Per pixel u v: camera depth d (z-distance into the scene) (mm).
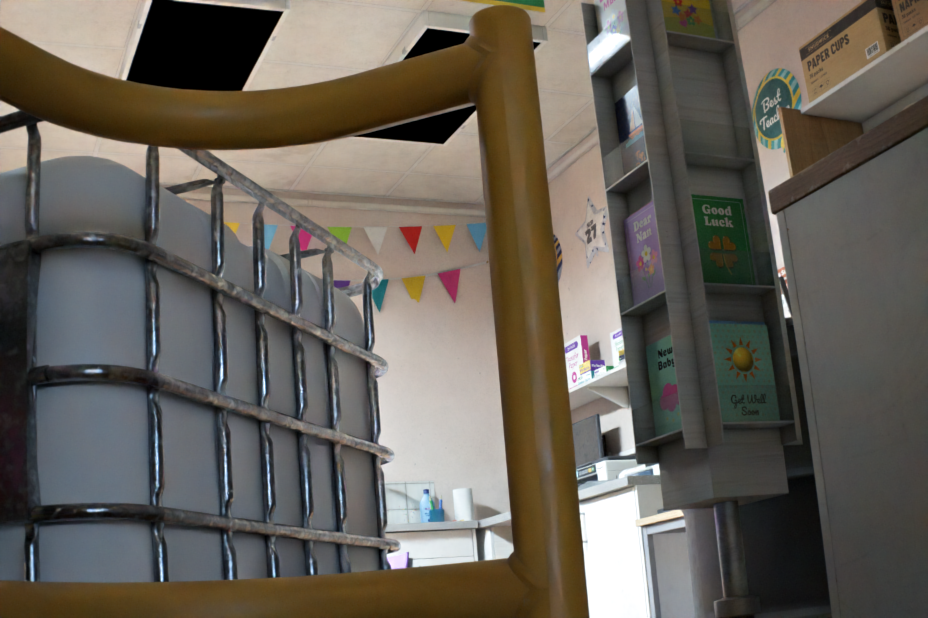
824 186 1619
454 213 7531
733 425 2001
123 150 6332
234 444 2128
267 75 5670
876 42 4107
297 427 2314
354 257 2744
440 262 7428
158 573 1797
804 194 1656
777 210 1713
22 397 1756
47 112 1430
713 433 1994
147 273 1919
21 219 1878
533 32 5407
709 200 2139
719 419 1980
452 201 7559
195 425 2008
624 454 6242
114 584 1364
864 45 4167
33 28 4975
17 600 1211
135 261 1913
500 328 1409
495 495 7157
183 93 1558
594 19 2360
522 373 1379
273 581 1441
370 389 2760
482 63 1477
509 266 1412
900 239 1479
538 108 1481
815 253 1634
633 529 5062
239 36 5122
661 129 2151
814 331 1633
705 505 2106
